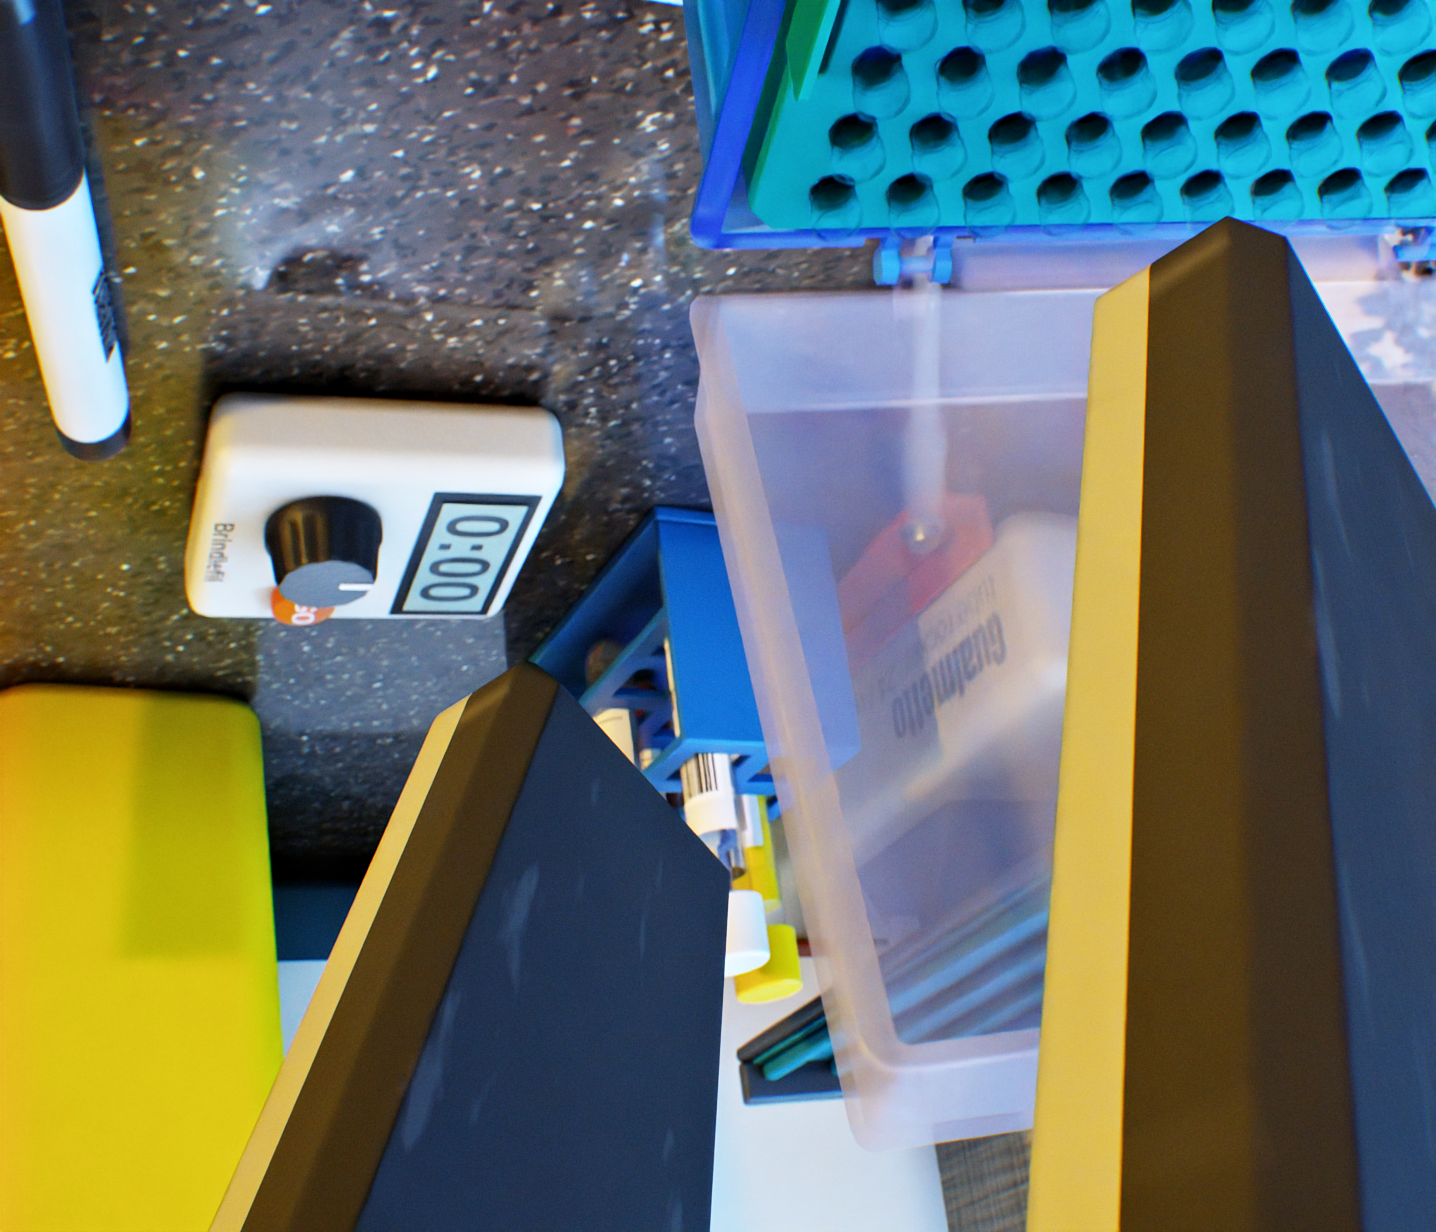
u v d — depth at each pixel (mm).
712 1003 107
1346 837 57
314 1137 83
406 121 364
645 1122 98
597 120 373
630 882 105
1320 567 66
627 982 101
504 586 494
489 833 97
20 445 438
